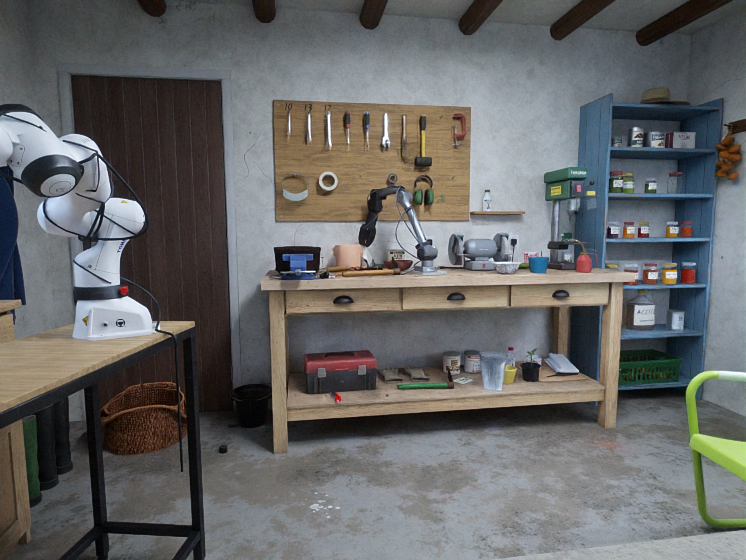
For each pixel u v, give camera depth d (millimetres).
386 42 2820
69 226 1215
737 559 352
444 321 3063
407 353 3046
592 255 2948
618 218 3175
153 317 2785
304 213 2835
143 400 2698
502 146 2999
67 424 2169
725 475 2121
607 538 1692
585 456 2307
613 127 3100
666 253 3259
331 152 2822
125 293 1294
